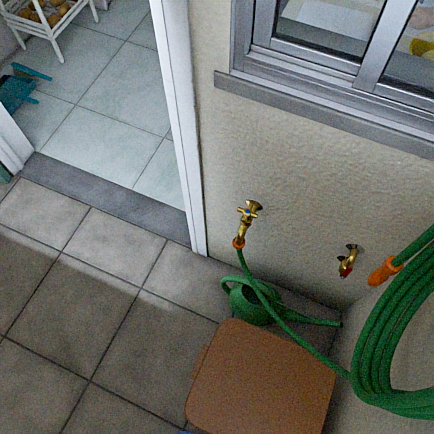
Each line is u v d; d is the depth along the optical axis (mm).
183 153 1086
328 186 950
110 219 1863
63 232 1836
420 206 868
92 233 1833
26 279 1740
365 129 736
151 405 1519
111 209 1885
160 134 2074
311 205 1055
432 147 705
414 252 687
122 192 1924
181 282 1728
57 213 1879
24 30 2172
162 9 695
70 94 2198
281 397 1085
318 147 847
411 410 498
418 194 837
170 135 2070
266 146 922
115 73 2263
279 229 1256
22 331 1643
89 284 1728
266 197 1121
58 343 1621
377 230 1021
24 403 1526
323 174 919
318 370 1113
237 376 1109
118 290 1715
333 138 804
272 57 755
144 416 1502
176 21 707
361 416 949
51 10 2248
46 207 1894
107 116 2130
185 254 1784
